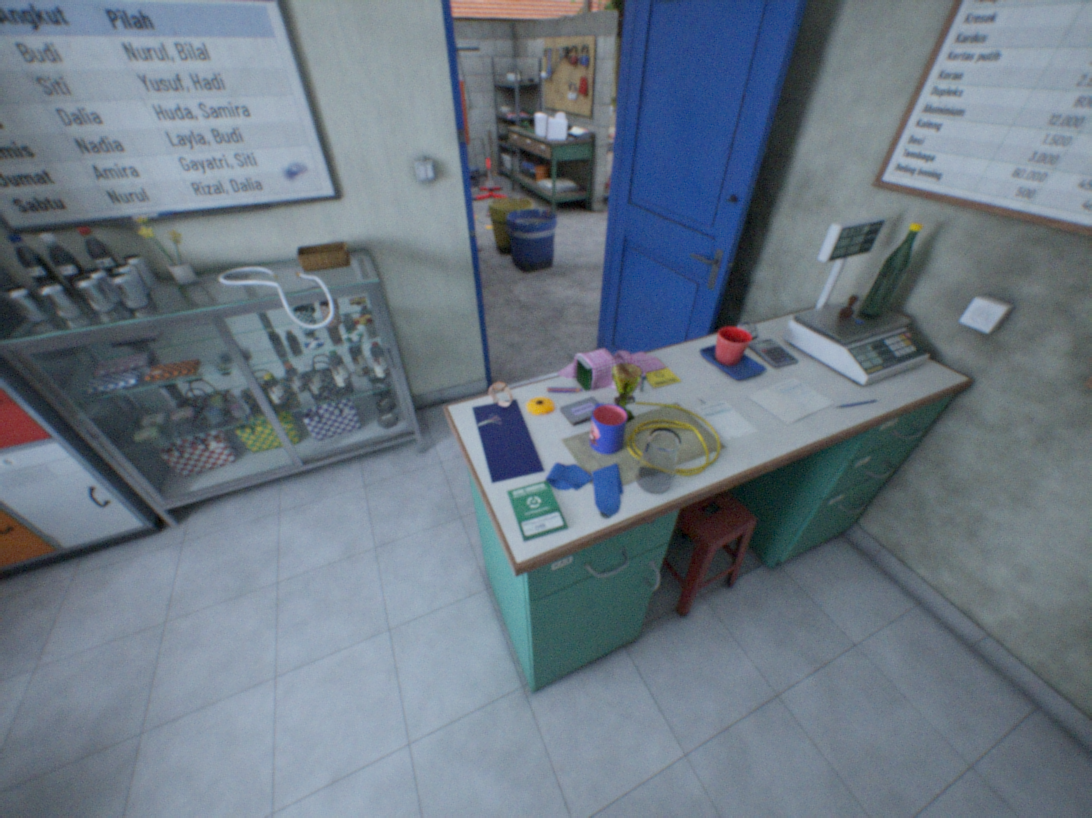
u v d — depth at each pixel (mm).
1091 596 1275
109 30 1332
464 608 1725
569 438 1170
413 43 1656
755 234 1981
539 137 5550
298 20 1495
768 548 1831
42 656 1589
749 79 1538
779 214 1846
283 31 1486
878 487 1714
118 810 1267
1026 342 1253
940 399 1355
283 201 1765
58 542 1810
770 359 1447
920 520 1662
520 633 1314
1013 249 1225
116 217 1586
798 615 1704
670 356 1487
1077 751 1373
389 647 1613
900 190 1417
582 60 5022
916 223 1300
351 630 1660
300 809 1269
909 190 1395
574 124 5754
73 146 1442
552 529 944
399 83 1709
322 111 1663
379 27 1590
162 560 1888
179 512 2084
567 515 979
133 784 1312
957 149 1267
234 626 1671
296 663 1571
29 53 1296
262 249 1848
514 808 1270
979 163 1233
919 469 1614
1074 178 1083
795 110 1666
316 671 1550
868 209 1531
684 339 2246
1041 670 1439
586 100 5304
